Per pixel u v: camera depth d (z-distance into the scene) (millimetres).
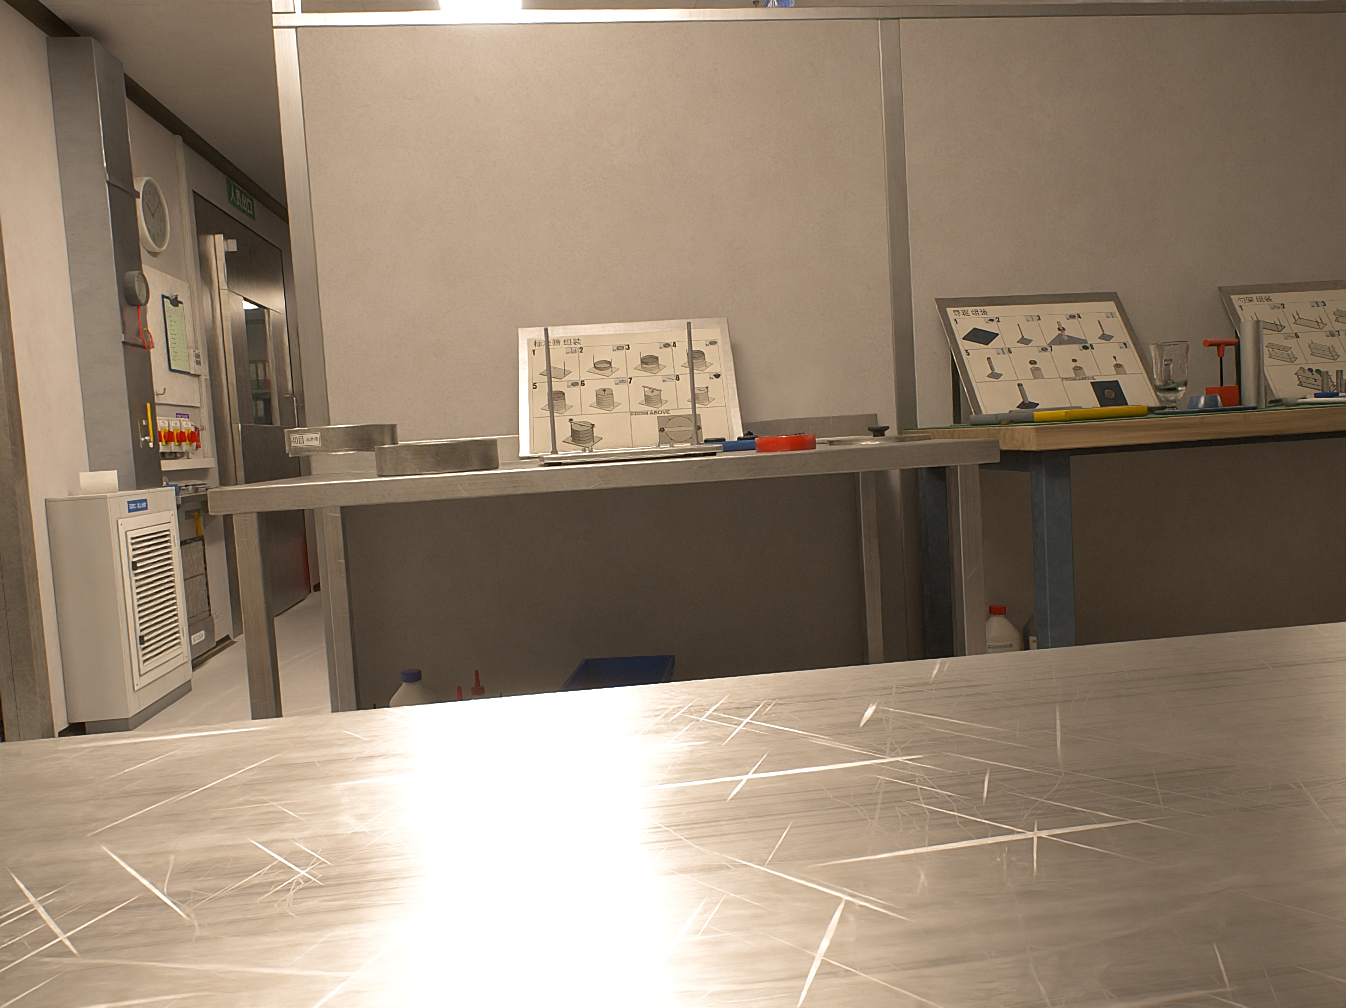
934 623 2274
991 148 2312
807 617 2326
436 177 2170
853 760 174
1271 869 124
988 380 2168
